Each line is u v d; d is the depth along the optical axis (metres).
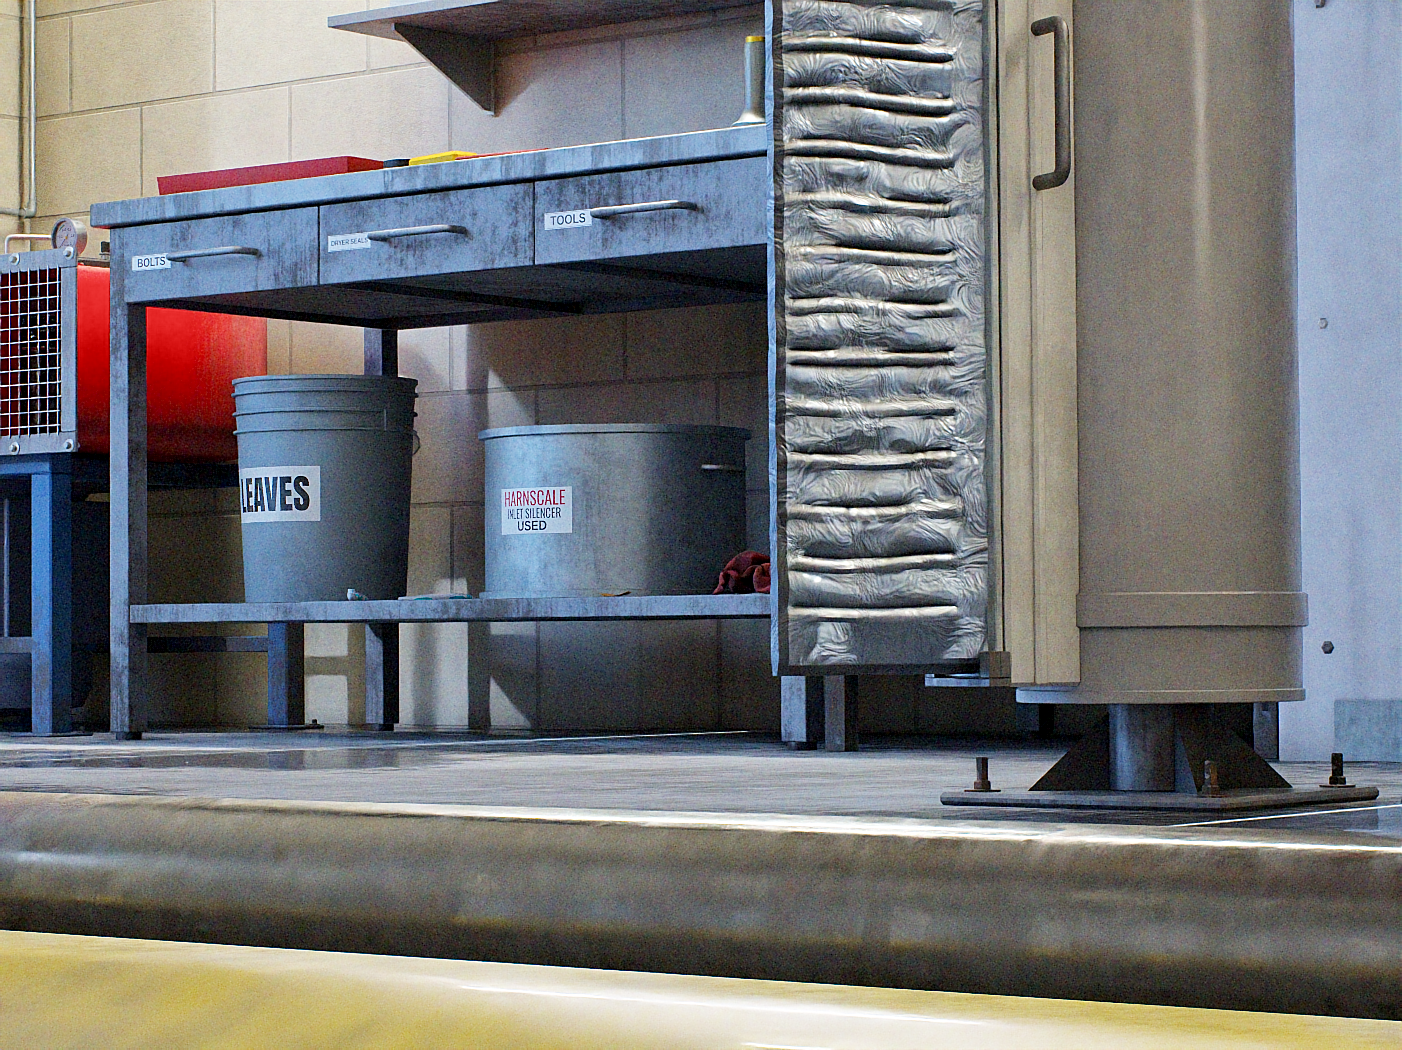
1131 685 3.168
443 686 6.437
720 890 0.615
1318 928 0.544
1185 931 0.558
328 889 0.671
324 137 6.652
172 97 6.904
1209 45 3.187
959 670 3.180
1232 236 3.188
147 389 6.066
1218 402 3.177
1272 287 3.215
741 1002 0.182
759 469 6.012
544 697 6.291
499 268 5.276
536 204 5.231
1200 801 3.095
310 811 0.692
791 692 4.939
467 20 6.167
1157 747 3.243
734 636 6.036
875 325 3.138
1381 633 4.306
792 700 4.937
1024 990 0.576
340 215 5.473
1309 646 4.365
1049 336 3.188
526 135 6.347
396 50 6.545
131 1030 0.197
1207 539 3.169
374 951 0.663
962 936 0.583
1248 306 3.193
